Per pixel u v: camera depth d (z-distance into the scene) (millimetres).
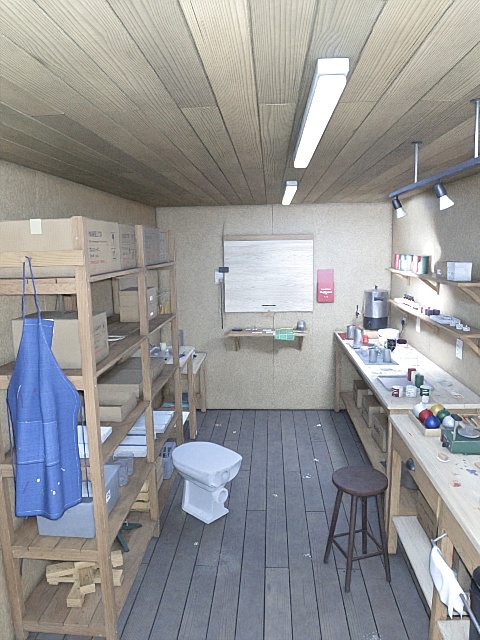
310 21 860
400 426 2509
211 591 2493
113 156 2138
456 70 1110
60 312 2206
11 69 1050
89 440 1959
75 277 1854
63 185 2775
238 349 5166
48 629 2133
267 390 5255
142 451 2974
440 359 3521
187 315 5183
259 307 5084
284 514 3219
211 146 1976
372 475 2555
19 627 2138
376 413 3939
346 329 5089
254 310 5093
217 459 3119
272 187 3459
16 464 1850
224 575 2618
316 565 2685
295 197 4235
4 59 990
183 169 2560
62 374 1898
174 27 875
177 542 2928
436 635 1945
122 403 2758
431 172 2786
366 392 4603
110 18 829
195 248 5063
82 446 2126
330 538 2656
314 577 2585
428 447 2240
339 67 1038
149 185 3197
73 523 2126
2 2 753
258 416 5099
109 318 3469
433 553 1773
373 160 2368
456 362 3209
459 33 905
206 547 2875
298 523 3109
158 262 3182
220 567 2686
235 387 5275
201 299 5145
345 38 935
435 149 2087
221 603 2403
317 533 2993
